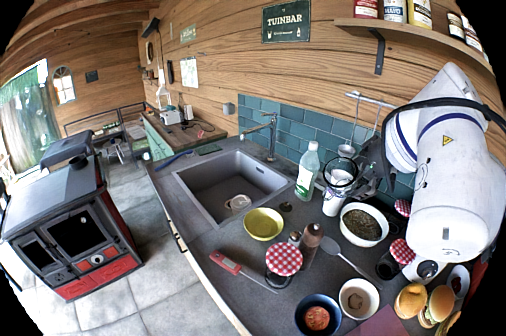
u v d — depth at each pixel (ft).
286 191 2.462
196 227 1.927
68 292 2.560
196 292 3.711
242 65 3.359
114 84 11.177
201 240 1.778
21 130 7.030
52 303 2.232
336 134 2.311
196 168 3.095
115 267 3.525
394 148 0.713
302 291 1.294
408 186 1.692
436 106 0.408
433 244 0.300
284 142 3.156
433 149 0.388
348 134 2.168
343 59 1.881
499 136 0.501
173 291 3.673
